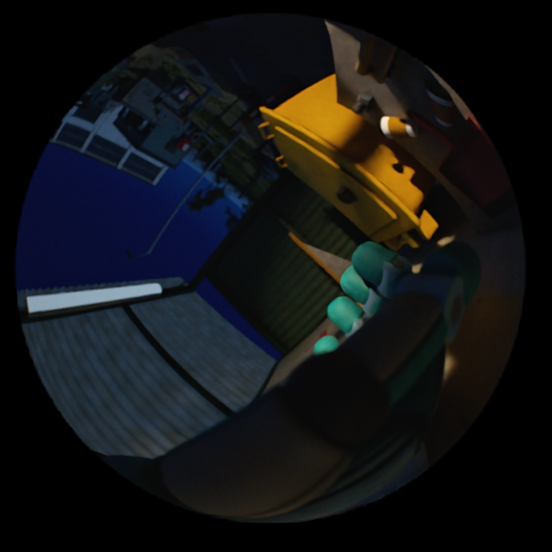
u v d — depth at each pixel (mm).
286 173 1732
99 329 868
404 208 523
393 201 538
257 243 1862
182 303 1760
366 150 565
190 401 928
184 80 2811
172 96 4105
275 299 1837
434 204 1089
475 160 220
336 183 758
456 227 588
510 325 118
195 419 831
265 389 1289
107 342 850
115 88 4159
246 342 1877
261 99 2385
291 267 1805
